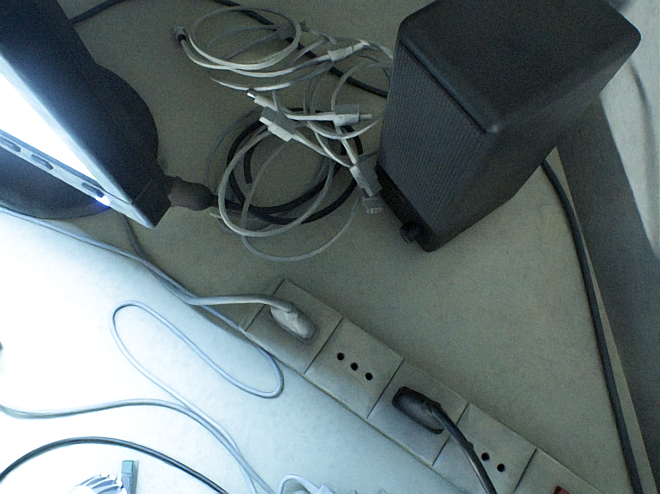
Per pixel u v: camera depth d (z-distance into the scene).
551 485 0.332
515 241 0.425
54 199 0.433
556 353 0.394
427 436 0.343
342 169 0.452
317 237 0.431
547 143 0.317
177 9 0.518
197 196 0.393
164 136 0.467
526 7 0.251
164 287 0.419
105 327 0.409
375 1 0.515
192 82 0.487
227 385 0.392
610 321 0.449
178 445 0.378
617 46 0.243
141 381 0.394
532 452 0.340
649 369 0.399
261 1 0.519
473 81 0.237
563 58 0.240
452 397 0.352
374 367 0.360
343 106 0.376
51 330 0.409
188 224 0.437
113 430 0.382
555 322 0.402
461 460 0.337
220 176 0.447
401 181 0.365
